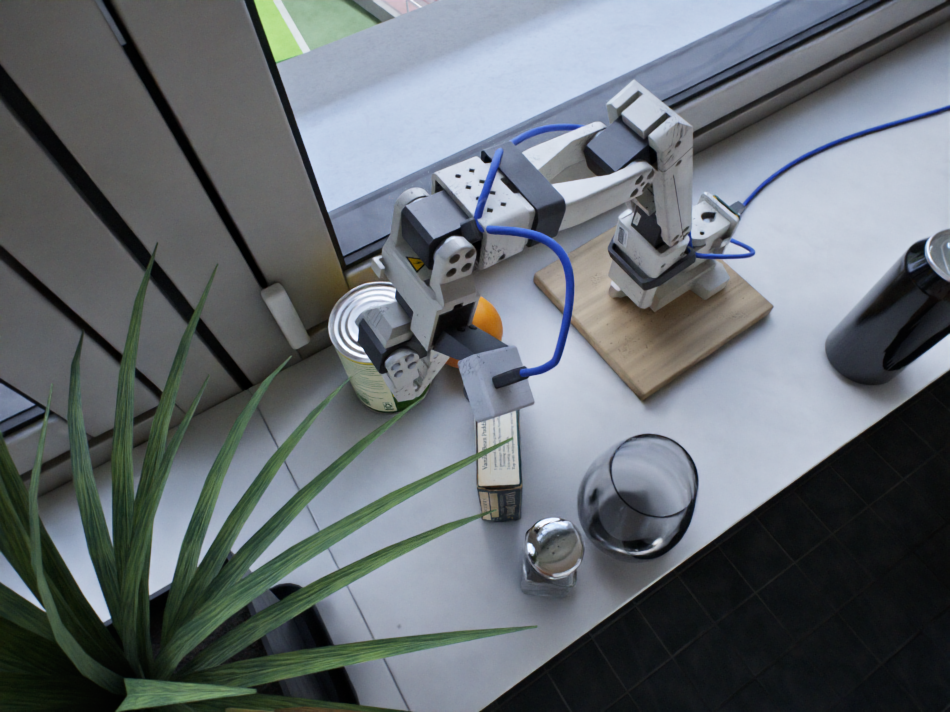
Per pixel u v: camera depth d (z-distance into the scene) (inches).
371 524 20.43
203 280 17.87
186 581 12.93
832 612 44.04
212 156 15.12
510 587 19.42
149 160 14.29
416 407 22.43
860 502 47.73
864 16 27.70
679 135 14.37
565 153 15.10
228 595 8.87
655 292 22.94
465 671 18.32
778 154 28.13
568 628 18.83
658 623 43.85
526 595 19.30
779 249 25.57
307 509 20.73
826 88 30.16
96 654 10.73
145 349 18.68
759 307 23.55
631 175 14.49
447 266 12.66
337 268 20.73
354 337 19.33
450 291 13.19
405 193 13.26
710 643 43.20
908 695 41.60
